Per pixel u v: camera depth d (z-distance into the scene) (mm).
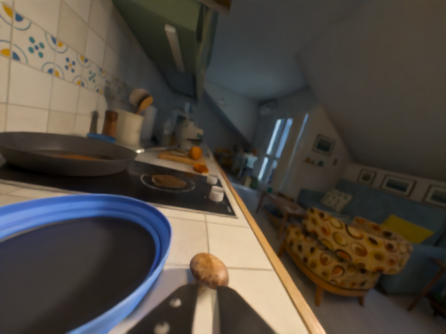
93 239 174
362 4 1384
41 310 108
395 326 1189
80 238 171
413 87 1535
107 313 95
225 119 5487
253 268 210
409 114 1735
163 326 69
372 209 2203
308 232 1371
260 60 2719
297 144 3024
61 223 186
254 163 4680
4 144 292
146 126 920
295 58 2360
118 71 698
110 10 558
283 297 179
